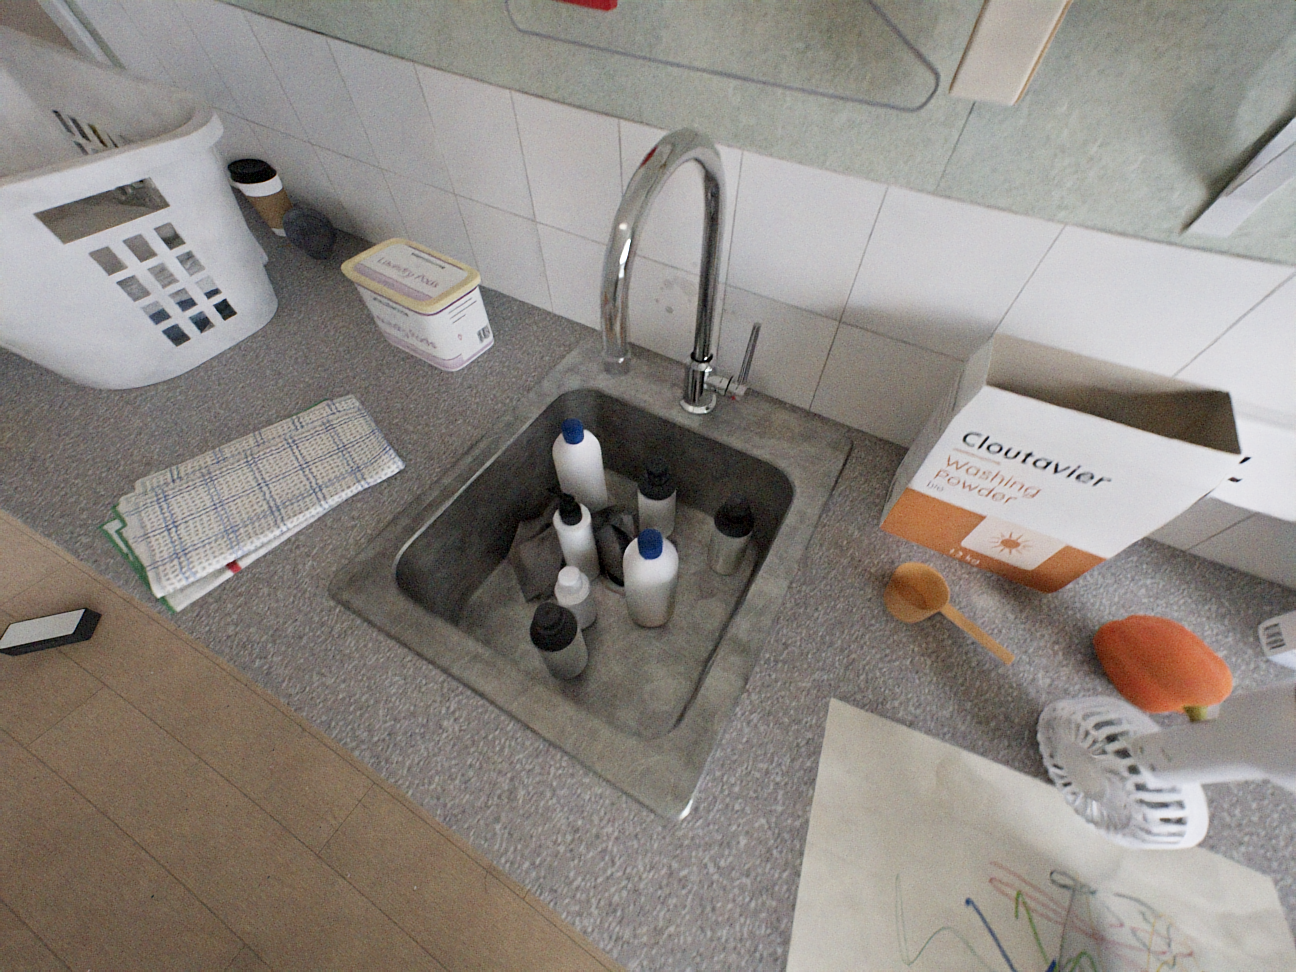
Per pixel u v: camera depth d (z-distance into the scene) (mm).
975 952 394
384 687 491
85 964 1059
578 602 633
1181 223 415
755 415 713
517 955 1056
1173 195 406
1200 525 573
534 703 483
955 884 416
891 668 513
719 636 700
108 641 1411
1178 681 450
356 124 763
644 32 498
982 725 485
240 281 741
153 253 669
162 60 884
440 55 623
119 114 739
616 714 640
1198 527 576
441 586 658
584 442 692
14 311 588
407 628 522
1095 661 524
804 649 522
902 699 496
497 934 1073
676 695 655
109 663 1378
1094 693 506
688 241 625
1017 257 474
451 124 678
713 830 431
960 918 404
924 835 433
